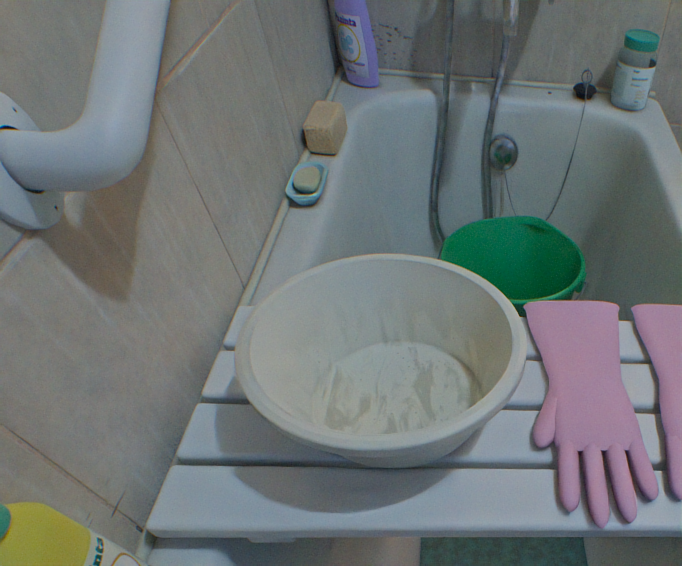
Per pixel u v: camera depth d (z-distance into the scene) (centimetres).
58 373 33.7
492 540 88.8
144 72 31.4
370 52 91.1
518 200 113.4
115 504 39.1
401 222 111.5
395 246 112.4
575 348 53.2
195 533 40.5
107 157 29.8
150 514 40.2
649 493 44.0
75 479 35.4
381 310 50.3
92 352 36.7
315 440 35.2
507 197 112.8
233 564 44.7
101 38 30.5
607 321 56.3
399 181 105.5
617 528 43.3
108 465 38.3
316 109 79.9
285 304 43.9
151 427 43.3
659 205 86.2
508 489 44.3
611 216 109.8
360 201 88.3
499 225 102.6
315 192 70.9
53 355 33.3
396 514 42.0
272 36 67.6
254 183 62.6
